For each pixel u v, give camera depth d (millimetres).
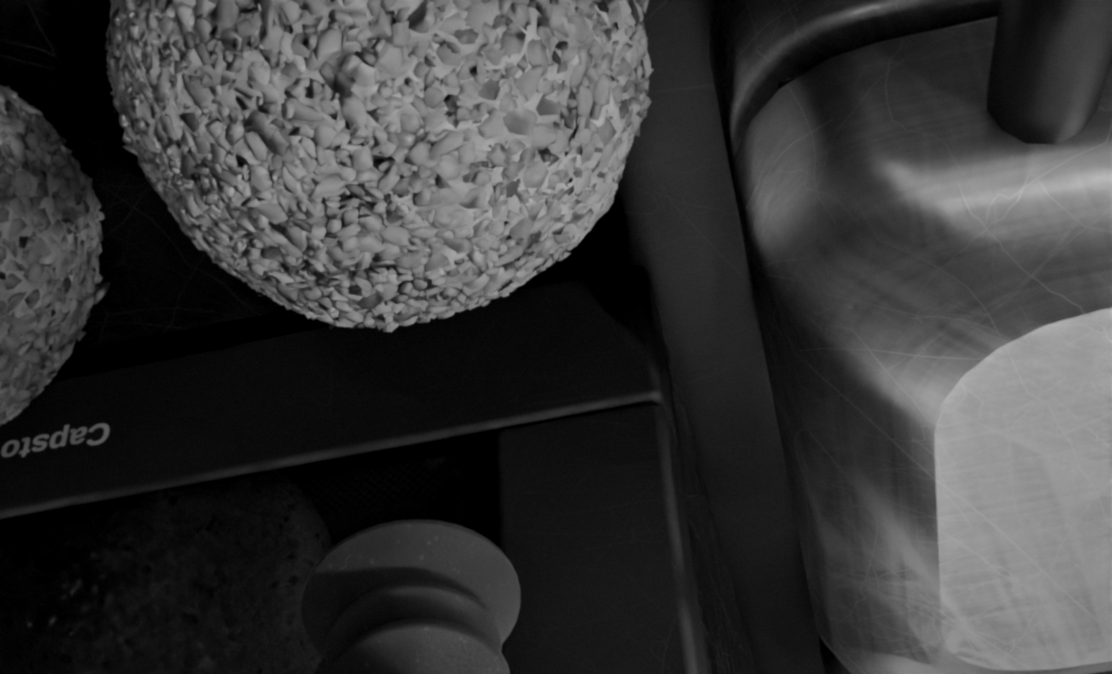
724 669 393
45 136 324
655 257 405
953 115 246
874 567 325
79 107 351
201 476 373
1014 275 246
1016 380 264
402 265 269
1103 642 351
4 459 393
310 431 373
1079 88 225
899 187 243
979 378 263
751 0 290
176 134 262
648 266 408
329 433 371
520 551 335
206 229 276
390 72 243
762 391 458
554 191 270
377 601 146
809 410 281
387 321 291
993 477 290
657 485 337
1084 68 219
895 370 264
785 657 607
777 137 264
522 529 338
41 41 335
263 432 377
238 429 380
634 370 361
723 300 422
